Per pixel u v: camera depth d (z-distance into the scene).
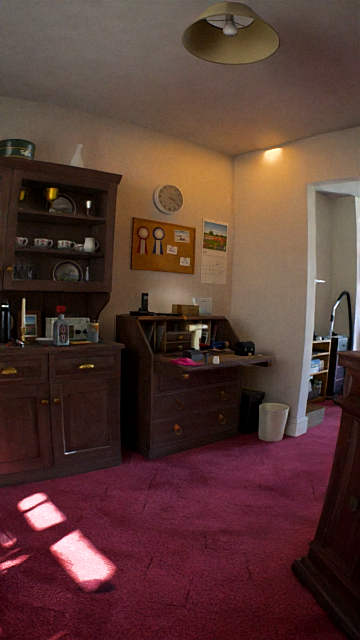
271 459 2.540
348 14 1.119
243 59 1.244
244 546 1.497
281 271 3.088
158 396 2.517
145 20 1.368
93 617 0.988
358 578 0.922
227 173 3.385
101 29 1.432
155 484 2.149
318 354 3.927
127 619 0.995
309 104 2.181
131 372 2.647
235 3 0.975
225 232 3.408
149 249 2.935
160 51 1.676
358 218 4.345
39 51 1.582
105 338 2.786
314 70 1.726
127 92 2.188
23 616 0.929
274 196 3.092
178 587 1.203
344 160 2.534
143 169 2.837
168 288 3.090
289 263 3.022
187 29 1.059
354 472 1.091
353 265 4.391
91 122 2.512
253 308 3.336
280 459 2.534
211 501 1.949
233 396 2.959
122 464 2.421
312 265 2.928
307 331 2.949
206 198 3.253
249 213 3.321
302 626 0.922
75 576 1.226
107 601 1.090
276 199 3.079
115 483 2.133
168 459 2.541
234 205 3.454
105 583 1.201
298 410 2.987
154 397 2.498
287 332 3.063
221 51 1.237
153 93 2.208
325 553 1.141
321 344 4.140
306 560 1.234
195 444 2.767
